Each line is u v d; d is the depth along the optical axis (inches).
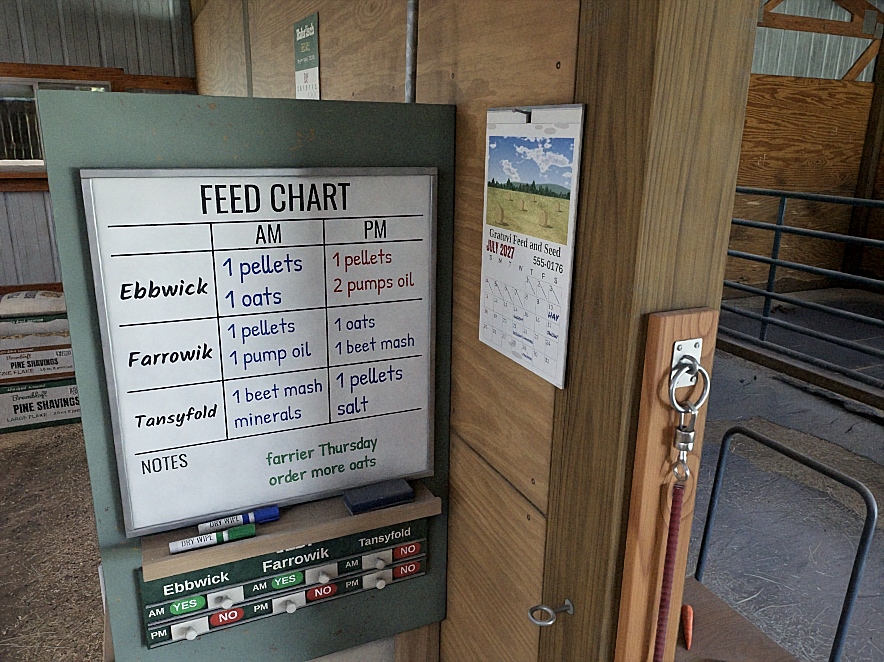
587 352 33.67
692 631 78.54
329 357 44.27
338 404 45.39
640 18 28.00
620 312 31.04
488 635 47.75
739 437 163.23
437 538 52.29
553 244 34.81
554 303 35.23
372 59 57.72
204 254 39.40
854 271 324.67
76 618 99.28
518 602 43.09
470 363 46.04
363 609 51.07
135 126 36.72
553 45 33.75
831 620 101.77
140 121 36.76
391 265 44.45
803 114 291.32
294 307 42.44
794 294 313.58
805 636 98.40
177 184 37.86
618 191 30.33
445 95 45.48
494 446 43.98
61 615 99.82
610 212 30.98
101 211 36.63
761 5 268.05
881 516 130.09
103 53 182.69
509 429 41.89
